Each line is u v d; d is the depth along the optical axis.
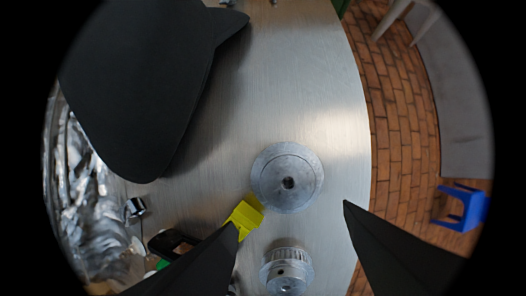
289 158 0.084
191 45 0.066
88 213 0.106
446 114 0.513
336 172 0.109
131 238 0.145
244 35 0.120
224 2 0.108
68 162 0.087
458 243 0.497
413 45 0.597
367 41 0.671
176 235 0.120
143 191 0.139
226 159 0.122
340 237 0.108
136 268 0.152
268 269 0.098
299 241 0.113
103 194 0.135
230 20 0.095
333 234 0.109
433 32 0.411
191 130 0.127
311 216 0.112
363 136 0.106
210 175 0.124
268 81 0.117
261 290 0.118
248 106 0.119
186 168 0.128
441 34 0.364
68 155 0.088
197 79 0.084
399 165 0.660
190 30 0.060
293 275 0.084
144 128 0.065
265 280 0.099
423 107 0.615
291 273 0.086
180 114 0.083
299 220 0.114
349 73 0.106
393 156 0.668
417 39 0.506
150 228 0.140
